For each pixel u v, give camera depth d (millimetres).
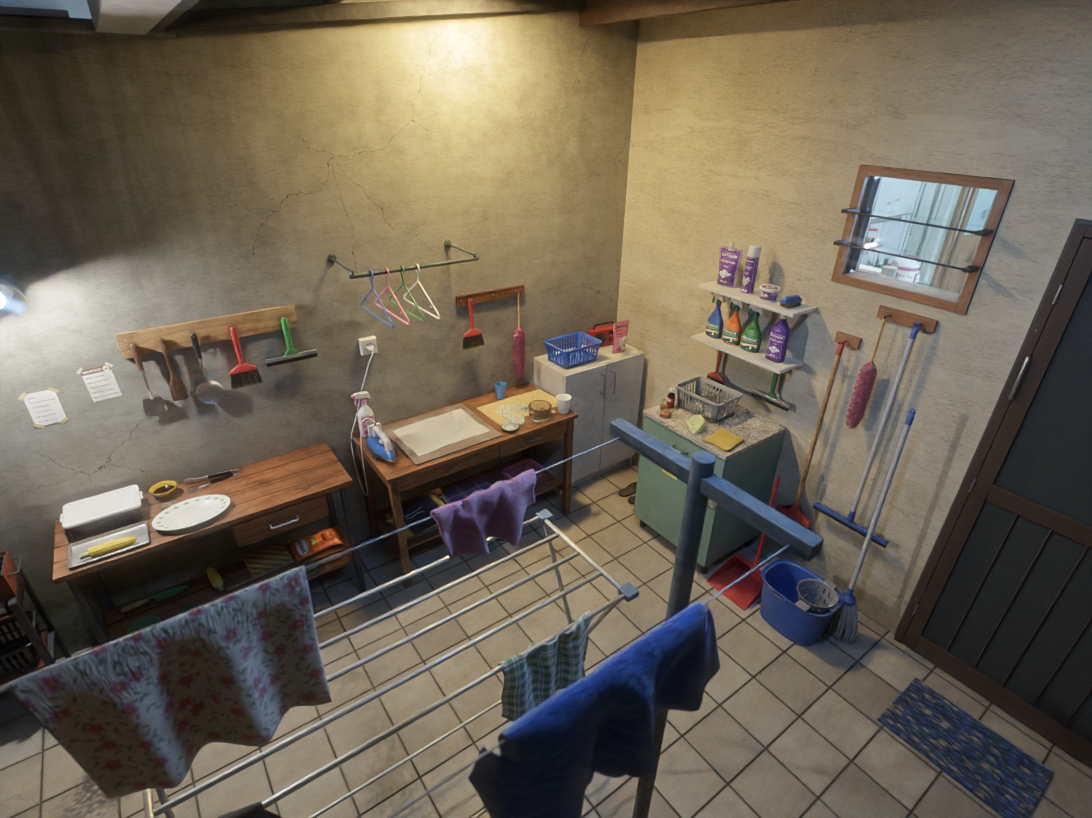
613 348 3844
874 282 2582
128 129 2128
